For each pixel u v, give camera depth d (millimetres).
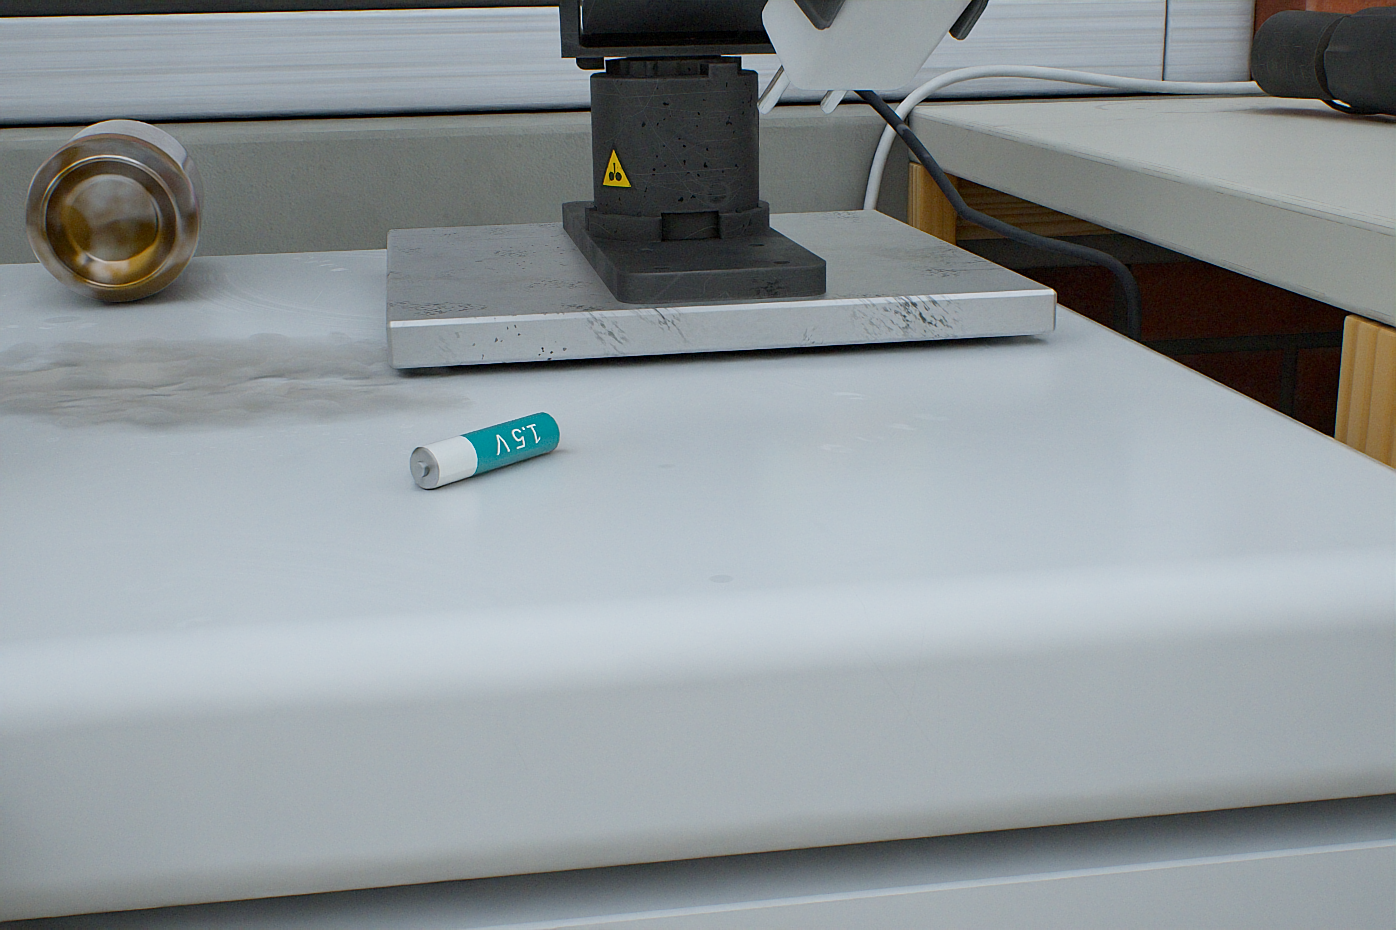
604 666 323
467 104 973
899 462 424
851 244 658
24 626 323
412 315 528
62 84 936
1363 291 487
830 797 336
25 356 570
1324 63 813
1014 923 355
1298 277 523
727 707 328
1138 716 342
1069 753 342
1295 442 436
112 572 353
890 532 370
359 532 376
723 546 362
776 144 938
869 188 943
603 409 483
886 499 393
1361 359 490
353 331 602
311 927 338
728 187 608
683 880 354
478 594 336
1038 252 978
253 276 725
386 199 913
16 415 488
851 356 547
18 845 313
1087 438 443
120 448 450
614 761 327
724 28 591
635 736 326
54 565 358
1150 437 443
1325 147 682
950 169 874
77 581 348
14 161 879
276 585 343
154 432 466
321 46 952
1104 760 344
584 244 637
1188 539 361
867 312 544
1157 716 343
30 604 335
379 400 499
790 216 742
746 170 614
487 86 972
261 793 317
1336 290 501
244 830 319
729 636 327
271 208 905
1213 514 378
